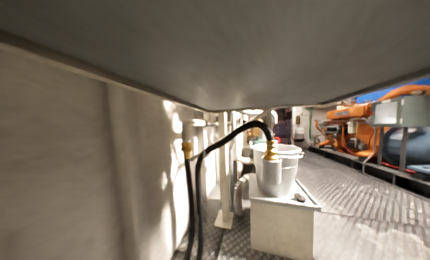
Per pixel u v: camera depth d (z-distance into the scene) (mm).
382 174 1284
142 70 132
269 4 65
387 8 70
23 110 203
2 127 186
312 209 480
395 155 1235
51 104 232
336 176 1373
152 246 463
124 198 334
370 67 144
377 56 121
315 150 2593
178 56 109
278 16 73
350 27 83
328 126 2171
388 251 560
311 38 92
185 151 519
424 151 1017
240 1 63
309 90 233
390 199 933
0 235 183
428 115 995
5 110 188
